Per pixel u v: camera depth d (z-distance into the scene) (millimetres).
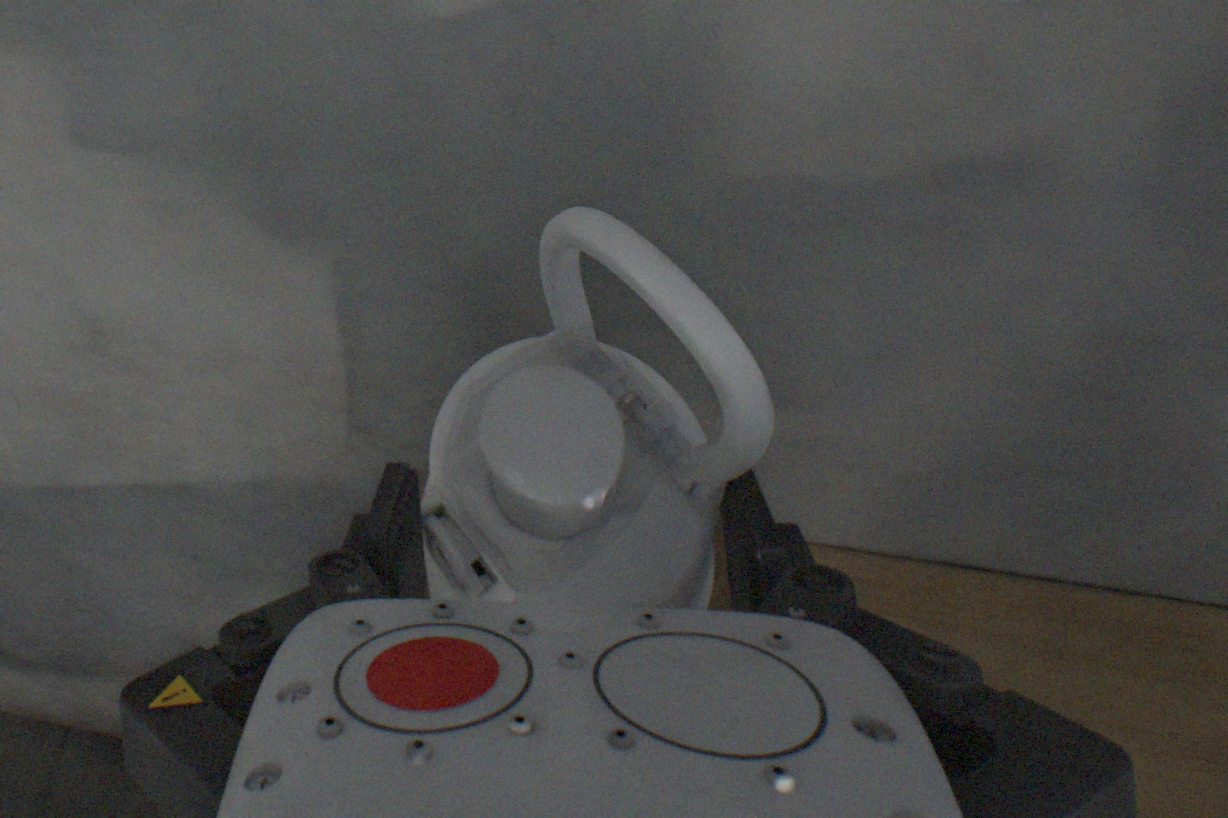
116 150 336
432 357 392
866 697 151
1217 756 372
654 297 203
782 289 317
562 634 170
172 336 423
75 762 1146
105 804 1115
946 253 289
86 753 1150
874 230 289
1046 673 395
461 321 369
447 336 378
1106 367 311
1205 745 374
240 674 196
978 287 297
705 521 231
